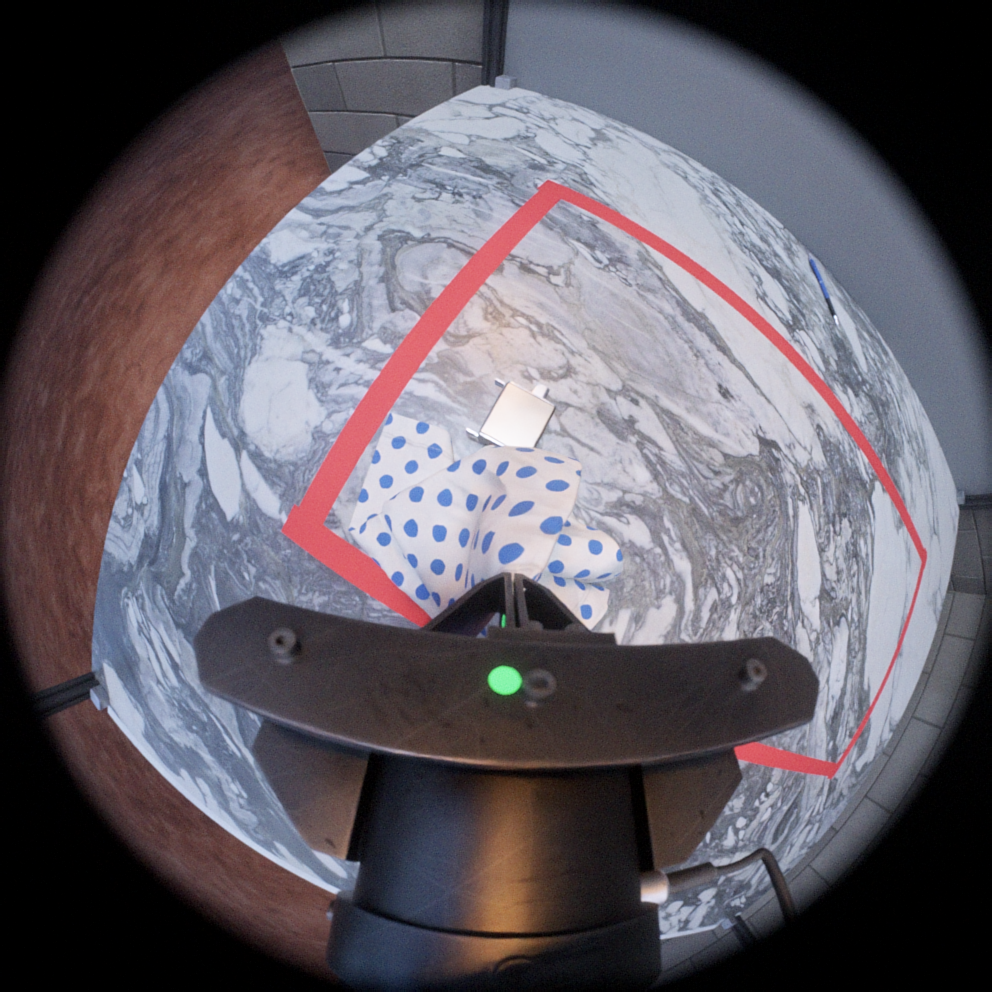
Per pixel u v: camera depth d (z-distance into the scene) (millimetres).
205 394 286
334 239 302
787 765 300
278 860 257
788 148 205
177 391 284
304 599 284
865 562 320
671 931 271
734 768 54
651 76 218
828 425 324
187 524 279
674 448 308
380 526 283
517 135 324
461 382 300
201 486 282
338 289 299
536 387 286
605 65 230
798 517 314
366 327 299
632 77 235
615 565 257
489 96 330
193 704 266
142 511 275
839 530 318
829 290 343
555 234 314
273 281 296
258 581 282
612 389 307
